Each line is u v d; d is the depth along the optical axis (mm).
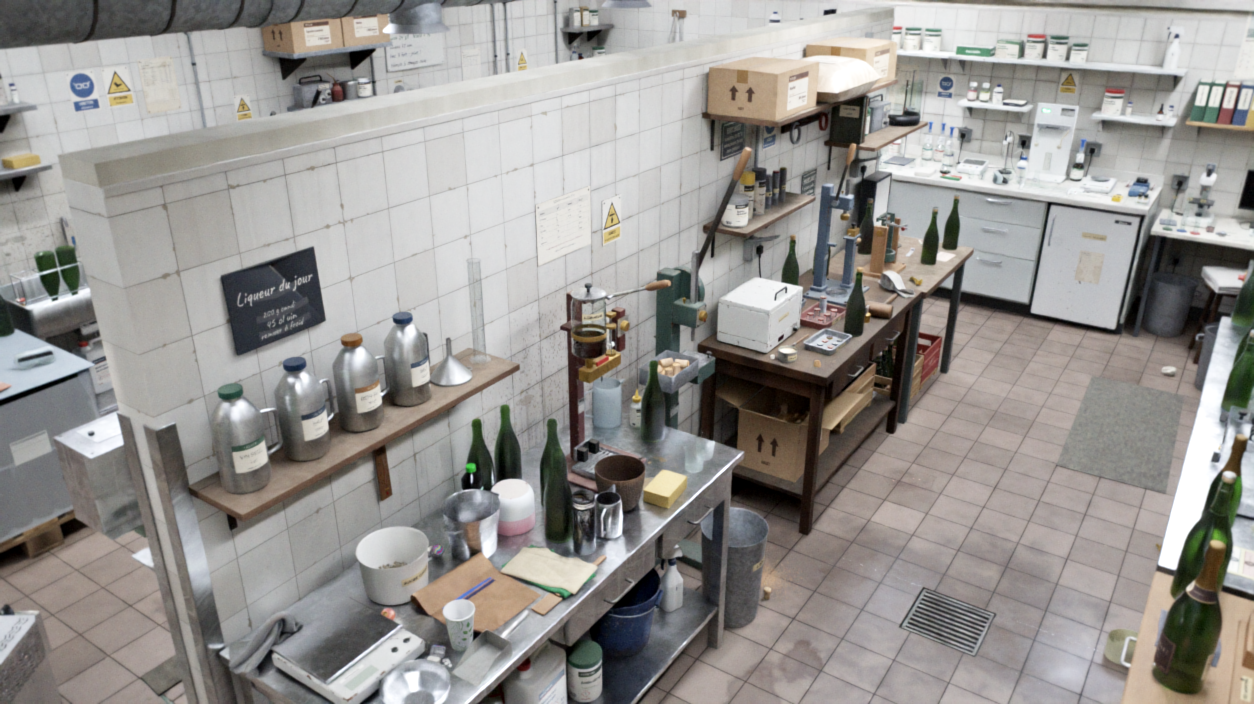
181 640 2426
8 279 4914
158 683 3197
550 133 3032
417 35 6807
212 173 2078
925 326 6509
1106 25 6310
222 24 2046
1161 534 4291
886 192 5567
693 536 4274
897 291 4774
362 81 6338
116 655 3574
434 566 2705
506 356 3109
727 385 4476
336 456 2333
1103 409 5389
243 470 2150
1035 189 6371
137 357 2044
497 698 3105
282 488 2201
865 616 3780
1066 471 4785
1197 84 6135
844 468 4810
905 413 5205
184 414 2162
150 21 1890
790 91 3703
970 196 6560
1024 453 4947
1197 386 5624
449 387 2682
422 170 2604
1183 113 6233
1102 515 4429
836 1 7262
